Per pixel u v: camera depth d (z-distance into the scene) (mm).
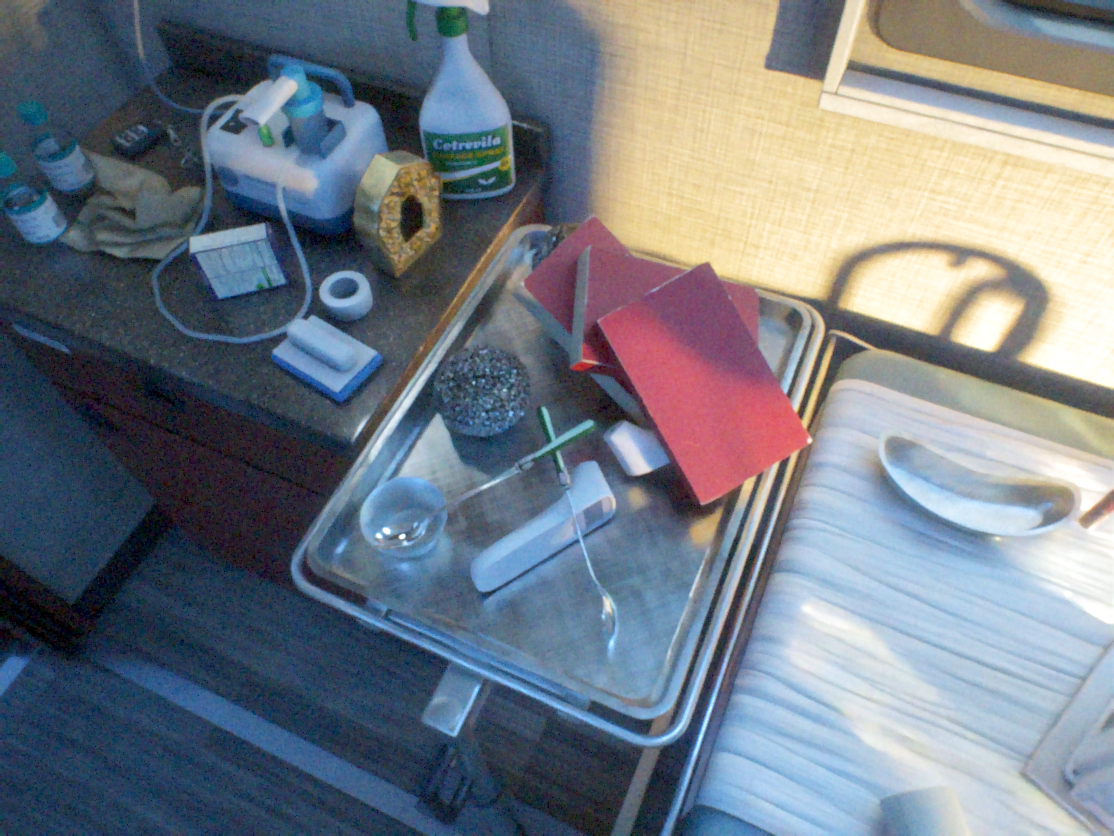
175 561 1701
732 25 814
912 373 949
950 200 862
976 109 747
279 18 1059
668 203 1027
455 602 671
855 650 765
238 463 1062
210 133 933
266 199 958
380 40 1017
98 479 1515
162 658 1586
